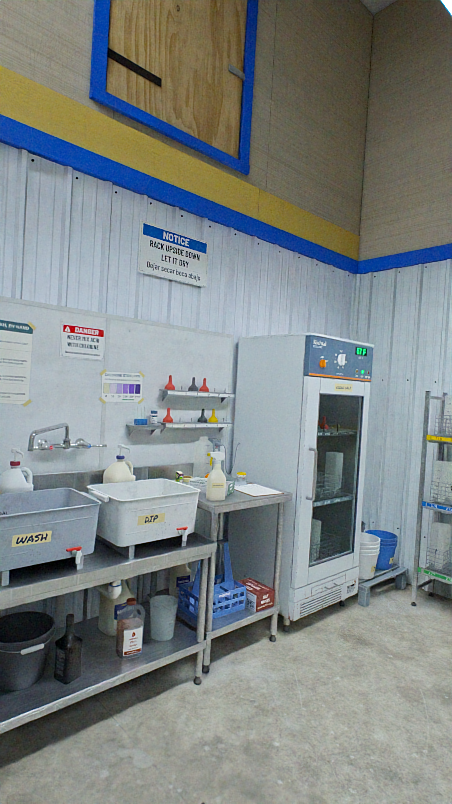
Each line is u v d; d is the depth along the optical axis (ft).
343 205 13.192
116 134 8.482
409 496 12.509
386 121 13.236
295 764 6.152
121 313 8.842
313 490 9.178
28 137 7.437
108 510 7.147
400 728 6.942
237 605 8.794
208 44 9.740
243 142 10.471
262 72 10.827
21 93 7.374
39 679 6.438
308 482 9.348
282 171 11.459
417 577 11.132
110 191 8.487
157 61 8.963
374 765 6.212
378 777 6.018
